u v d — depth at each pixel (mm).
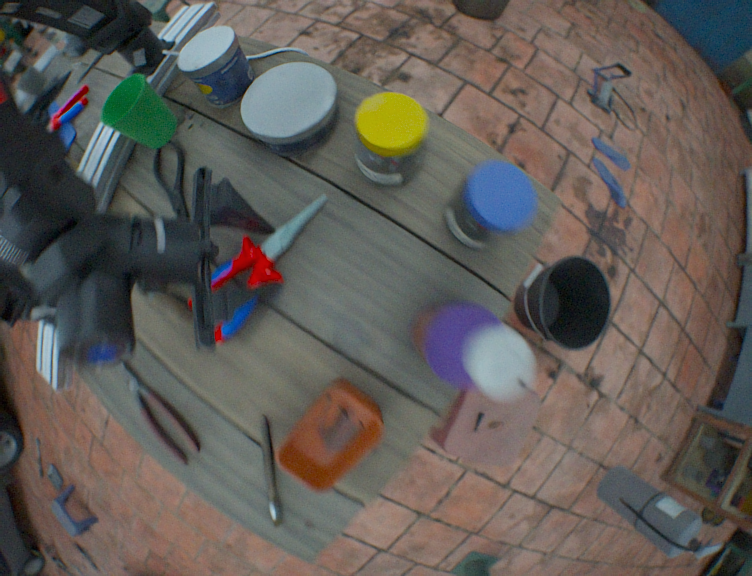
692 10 774
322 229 325
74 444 1024
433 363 198
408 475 1034
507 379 128
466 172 328
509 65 1111
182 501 1022
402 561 1013
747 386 715
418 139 237
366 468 314
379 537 1020
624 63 1126
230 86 298
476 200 234
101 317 133
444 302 322
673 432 1034
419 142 244
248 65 304
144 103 245
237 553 1008
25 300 216
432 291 322
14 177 69
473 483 1032
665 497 656
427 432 316
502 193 234
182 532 1010
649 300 1064
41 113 323
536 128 1094
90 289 132
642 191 1087
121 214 175
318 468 302
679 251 1075
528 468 1034
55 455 1012
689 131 1112
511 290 323
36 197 89
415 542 1018
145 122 267
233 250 324
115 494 1012
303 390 318
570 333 913
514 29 1122
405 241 325
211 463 313
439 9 1125
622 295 1066
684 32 1088
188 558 1000
